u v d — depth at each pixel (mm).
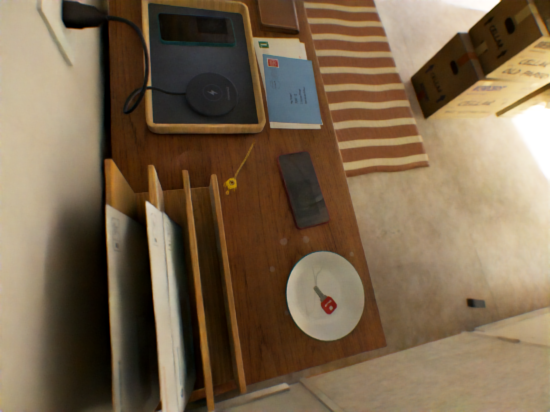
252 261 472
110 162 315
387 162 1662
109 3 544
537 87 1693
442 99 1717
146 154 479
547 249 1802
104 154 491
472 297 1556
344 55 1829
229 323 387
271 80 580
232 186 500
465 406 818
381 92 1818
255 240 484
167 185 473
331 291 484
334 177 560
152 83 510
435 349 1301
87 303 354
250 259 473
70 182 335
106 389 394
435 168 1757
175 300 338
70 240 321
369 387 1036
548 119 2198
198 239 449
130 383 274
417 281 1498
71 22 335
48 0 301
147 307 360
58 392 264
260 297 459
